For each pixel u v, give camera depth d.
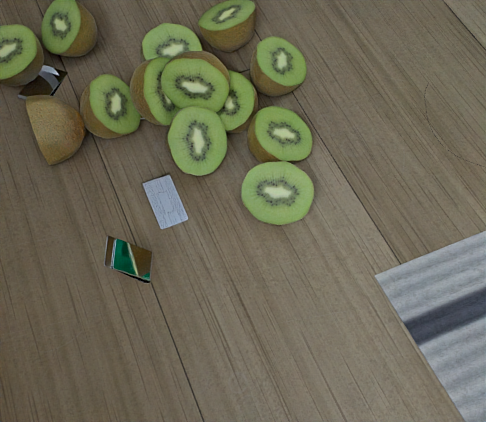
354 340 0.423
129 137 0.509
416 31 0.573
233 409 0.399
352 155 0.503
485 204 0.480
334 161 0.499
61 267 0.448
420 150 0.506
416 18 0.581
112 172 0.491
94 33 0.526
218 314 0.431
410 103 0.531
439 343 0.420
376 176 0.492
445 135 0.514
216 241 0.461
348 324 0.429
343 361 0.416
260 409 0.399
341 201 0.480
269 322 0.429
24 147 0.502
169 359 0.415
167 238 0.461
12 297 0.436
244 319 0.429
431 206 0.479
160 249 0.456
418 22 0.579
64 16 0.525
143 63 0.471
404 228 0.469
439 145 0.508
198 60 0.451
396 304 0.435
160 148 0.504
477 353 0.416
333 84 0.541
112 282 0.443
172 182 0.479
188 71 0.459
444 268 0.447
